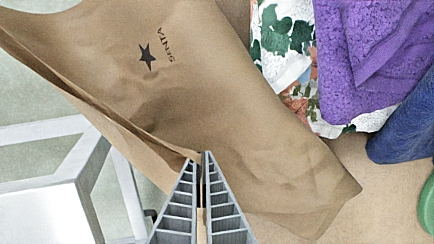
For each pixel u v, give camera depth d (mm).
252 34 248
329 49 224
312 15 228
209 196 167
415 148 294
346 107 245
